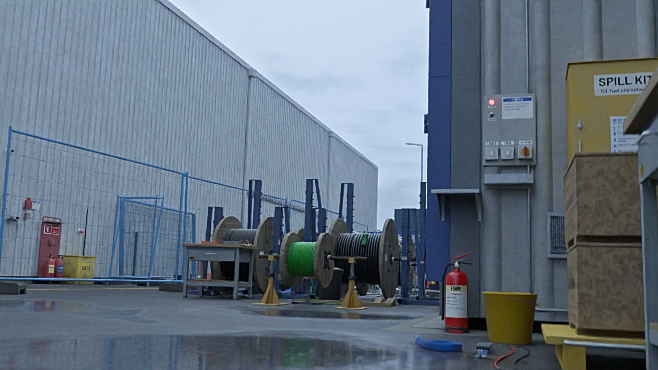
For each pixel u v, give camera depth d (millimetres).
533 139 4332
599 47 4310
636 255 2449
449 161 4486
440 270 4396
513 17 4535
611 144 3869
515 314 3454
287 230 9173
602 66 3950
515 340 3452
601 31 4337
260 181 10910
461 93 4533
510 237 4325
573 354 2400
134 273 15372
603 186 2519
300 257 6878
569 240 2870
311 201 10584
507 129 4393
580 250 2511
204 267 8807
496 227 4332
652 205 1989
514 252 4303
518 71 4470
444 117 4542
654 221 1981
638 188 2483
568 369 2398
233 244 8172
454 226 4413
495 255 4308
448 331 4027
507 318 3462
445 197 4458
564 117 4333
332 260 7201
